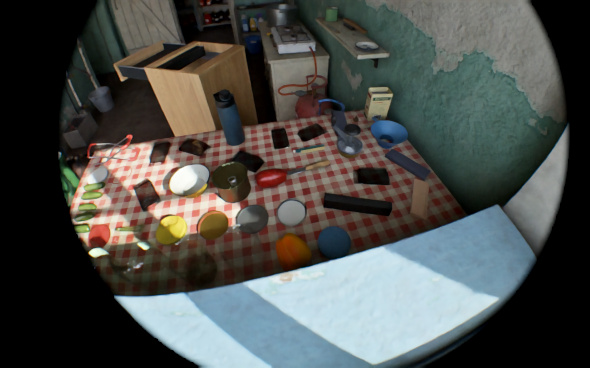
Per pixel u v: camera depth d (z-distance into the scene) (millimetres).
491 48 521
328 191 724
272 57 1669
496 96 534
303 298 325
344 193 720
